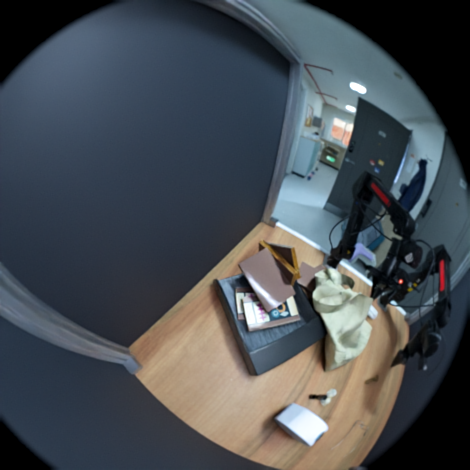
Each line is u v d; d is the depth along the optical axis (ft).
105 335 1.006
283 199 8.033
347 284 1.660
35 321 0.381
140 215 0.804
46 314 0.491
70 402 0.282
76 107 0.274
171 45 0.289
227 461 0.482
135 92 0.394
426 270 0.674
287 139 1.561
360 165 4.872
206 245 1.574
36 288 0.451
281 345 1.202
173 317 1.629
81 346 0.700
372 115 2.760
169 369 1.271
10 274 0.310
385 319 1.370
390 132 2.565
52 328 0.470
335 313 1.248
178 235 1.155
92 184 0.513
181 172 0.860
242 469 0.392
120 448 0.233
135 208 0.756
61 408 0.212
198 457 0.438
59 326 0.515
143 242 0.921
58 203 0.428
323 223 6.863
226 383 1.195
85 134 0.372
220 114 0.787
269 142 1.455
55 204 0.418
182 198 0.987
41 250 0.433
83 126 0.345
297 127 7.879
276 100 1.086
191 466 0.316
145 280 1.111
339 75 2.505
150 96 0.450
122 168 0.583
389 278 0.849
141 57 0.277
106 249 0.729
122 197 0.663
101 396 0.504
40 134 0.229
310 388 1.059
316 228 6.569
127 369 1.135
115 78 0.292
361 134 3.857
